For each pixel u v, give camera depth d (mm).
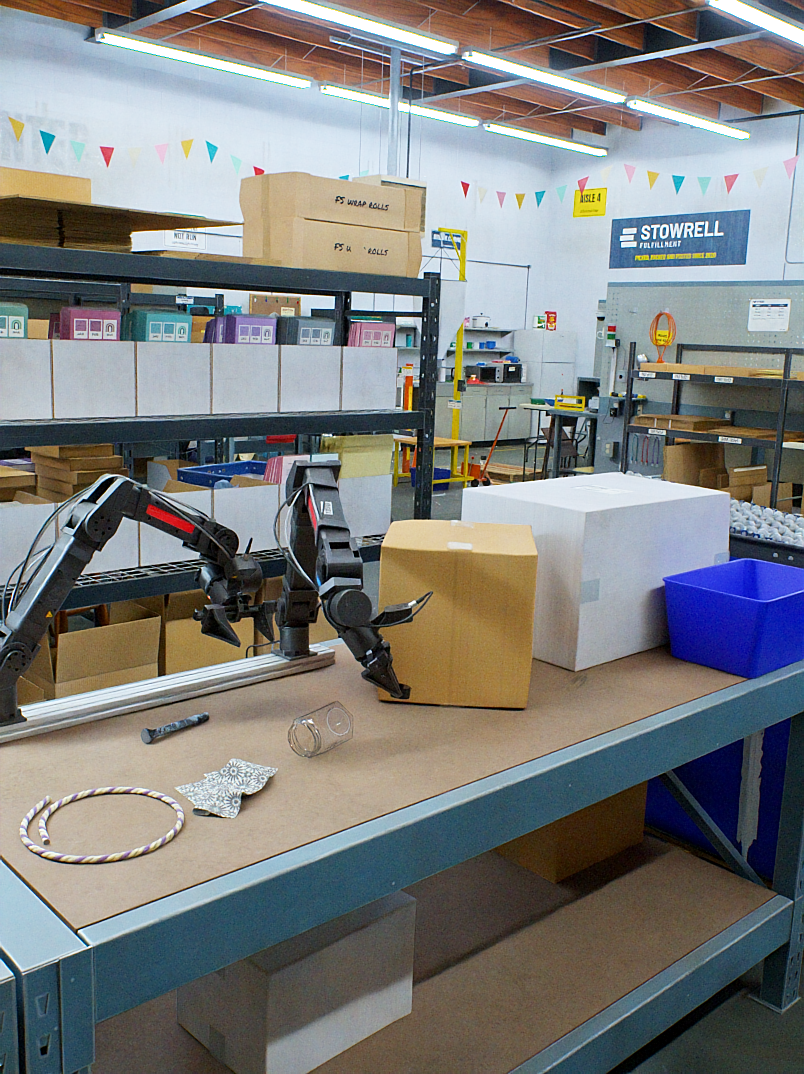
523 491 2415
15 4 9874
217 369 3806
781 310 6651
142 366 3603
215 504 3879
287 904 1382
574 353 15680
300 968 1777
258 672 2081
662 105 11782
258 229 3917
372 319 12824
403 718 1920
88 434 3334
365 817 1524
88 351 3459
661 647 2427
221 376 3822
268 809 1538
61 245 3352
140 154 11353
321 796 1587
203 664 4047
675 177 11436
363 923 1883
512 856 2599
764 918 2392
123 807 1527
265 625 1919
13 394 3309
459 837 1599
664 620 2422
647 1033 2099
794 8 9365
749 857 2858
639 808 2696
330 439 4340
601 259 15271
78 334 3429
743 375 6283
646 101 11578
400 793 1608
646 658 2339
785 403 6094
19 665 1728
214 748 1752
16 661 1723
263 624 1928
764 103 13200
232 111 12016
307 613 2115
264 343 3929
